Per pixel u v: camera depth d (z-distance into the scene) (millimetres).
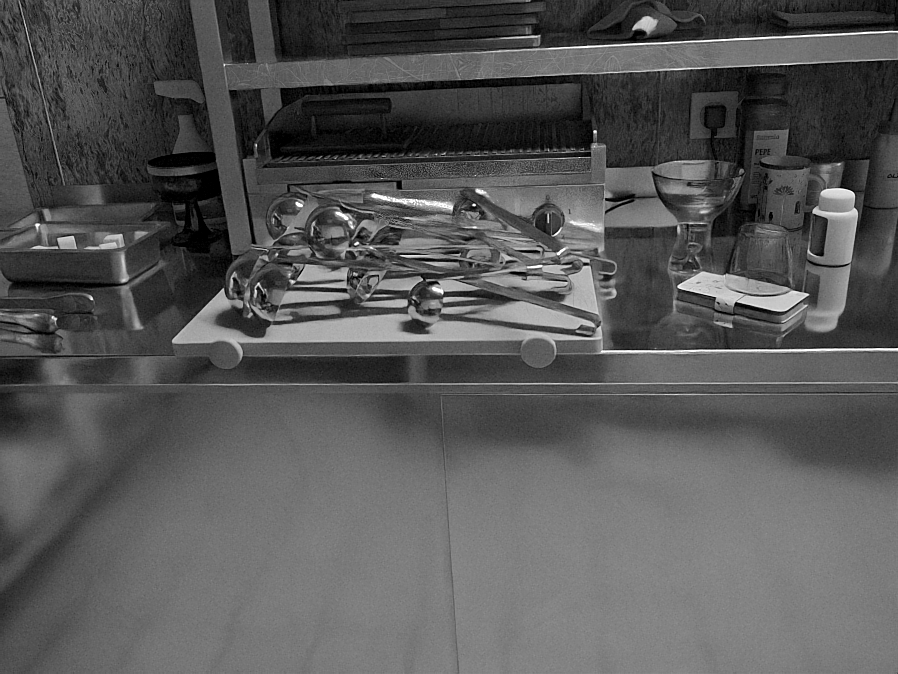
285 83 1268
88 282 1285
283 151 1344
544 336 942
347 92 1583
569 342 956
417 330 1002
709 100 1509
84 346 1066
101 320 1148
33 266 1288
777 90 1374
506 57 1219
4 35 1606
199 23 1243
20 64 1626
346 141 1354
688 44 1186
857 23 1261
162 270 1339
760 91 1379
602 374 975
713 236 1340
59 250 1249
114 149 1677
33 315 1105
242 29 1555
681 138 1553
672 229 1387
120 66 1607
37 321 1103
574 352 961
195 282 1275
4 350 1069
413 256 1268
